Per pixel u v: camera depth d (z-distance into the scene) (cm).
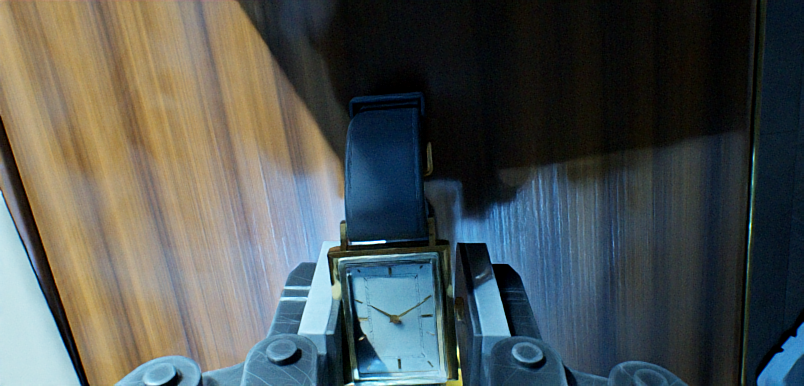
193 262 17.6
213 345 18.5
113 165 16.9
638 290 17.0
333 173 16.5
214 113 16.2
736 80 15.1
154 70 15.9
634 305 17.2
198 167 16.7
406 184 10.6
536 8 14.9
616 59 15.1
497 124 15.8
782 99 103.4
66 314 18.6
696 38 14.8
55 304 18.6
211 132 16.4
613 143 15.8
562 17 14.9
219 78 15.9
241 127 16.3
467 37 15.2
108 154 16.8
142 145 16.6
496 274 12.6
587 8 14.8
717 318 17.1
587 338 17.6
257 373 9.0
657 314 17.2
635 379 8.7
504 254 16.9
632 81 15.3
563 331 17.6
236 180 16.8
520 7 14.9
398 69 15.5
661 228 16.4
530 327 10.9
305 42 15.5
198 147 16.5
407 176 10.7
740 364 18.0
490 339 10.1
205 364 18.7
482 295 11.2
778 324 116.4
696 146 15.7
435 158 16.2
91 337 18.7
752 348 118.3
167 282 17.9
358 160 10.9
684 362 17.6
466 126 15.9
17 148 16.9
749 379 120.5
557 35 15.0
